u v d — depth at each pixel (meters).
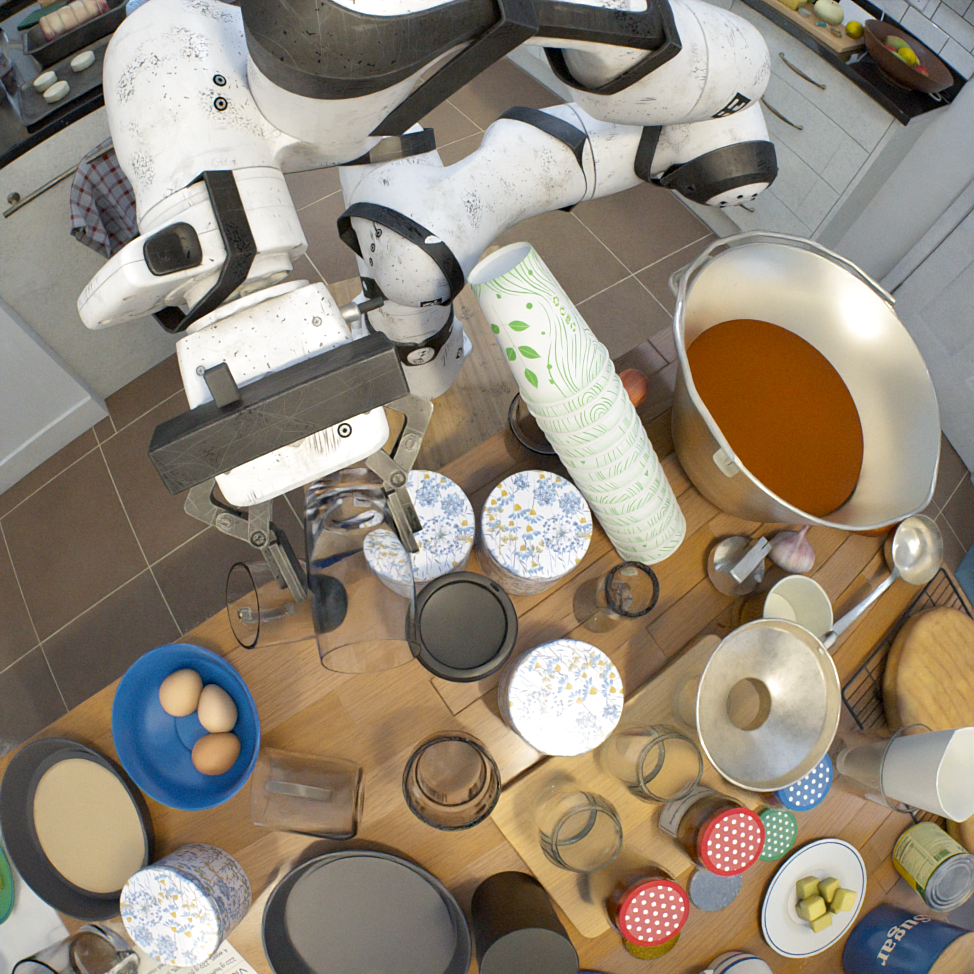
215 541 1.504
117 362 1.544
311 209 1.913
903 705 0.525
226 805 0.502
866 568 0.628
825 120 1.283
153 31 0.217
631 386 0.577
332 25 0.185
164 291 0.245
